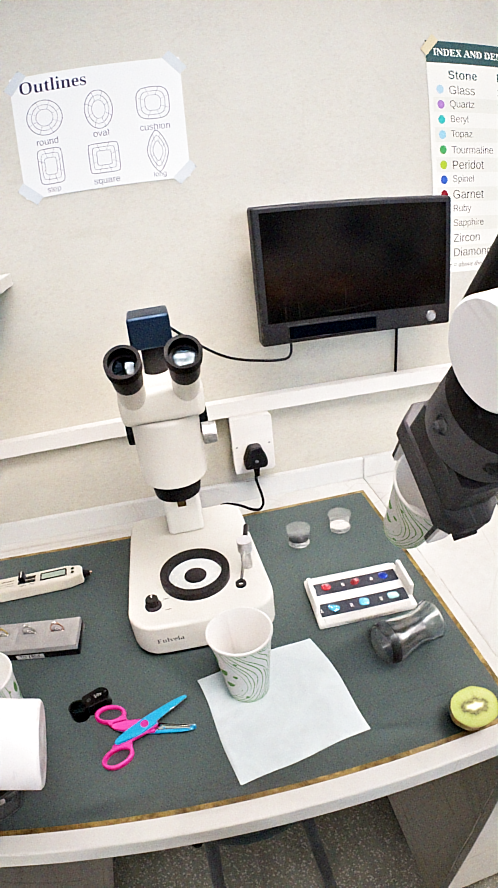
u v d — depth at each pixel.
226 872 1.105
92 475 0.974
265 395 0.950
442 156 0.828
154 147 0.742
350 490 1.044
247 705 0.632
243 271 0.862
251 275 0.868
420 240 0.808
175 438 0.622
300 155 0.791
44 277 0.799
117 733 0.606
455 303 0.963
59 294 0.817
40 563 0.927
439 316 0.876
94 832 0.489
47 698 0.658
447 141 0.816
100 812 0.511
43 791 0.534
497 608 0.722
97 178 0.746
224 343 0.912
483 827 0.720
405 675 0.644
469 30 0.729
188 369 0.522
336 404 1.010
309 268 0.796
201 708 0.634
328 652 0.696
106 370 0.512
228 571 0.758
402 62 0.743
